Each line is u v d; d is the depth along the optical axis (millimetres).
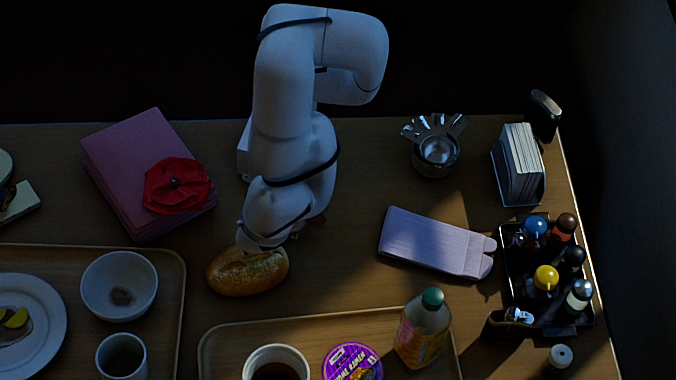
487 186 1765
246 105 2168
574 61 2361
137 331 1534
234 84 2197
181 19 2310
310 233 1671
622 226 2098
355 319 1581
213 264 1568
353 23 1324
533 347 1595
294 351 1432
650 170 1950
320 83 1515
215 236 1649
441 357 1563
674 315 1861
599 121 2212
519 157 1690
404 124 1824
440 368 1553
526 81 2284
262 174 1348
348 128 1805
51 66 2165
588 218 2297
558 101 2264
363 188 1734
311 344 1553
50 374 1481
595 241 2257
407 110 2205
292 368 1464
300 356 1428
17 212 1618
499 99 2256
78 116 2102
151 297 1543
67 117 2098
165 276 1593
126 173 1629
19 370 1461
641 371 2020
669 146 1862
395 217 1688
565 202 1763
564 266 1637
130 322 1542
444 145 1758
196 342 1539
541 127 1794
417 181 1755
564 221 1640
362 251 1662
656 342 1944
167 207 1583
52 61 2172
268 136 1307
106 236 1627
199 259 1621
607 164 2172
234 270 1562
